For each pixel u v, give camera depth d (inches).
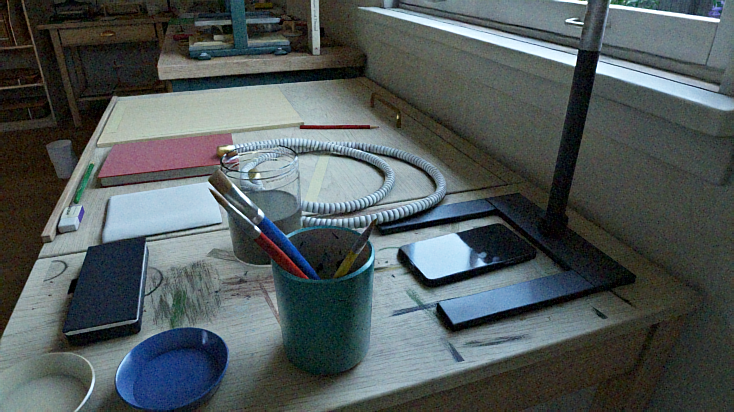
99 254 20.15
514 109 31.19
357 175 29.80
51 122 137.79
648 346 19.89
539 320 17.82
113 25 129.11
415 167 31.02
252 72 52.73
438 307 18.08
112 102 43.44
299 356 15.19
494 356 16.18
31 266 74.01
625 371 20.64
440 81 40.29
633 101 19.53
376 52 53.52
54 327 17.15
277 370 15.57
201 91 48.84
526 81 28.73
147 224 23.30
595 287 19.09
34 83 131.74
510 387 17.95
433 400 16.63
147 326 17.34
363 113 41.87
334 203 24.94
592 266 20.34
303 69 54.53
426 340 16.88
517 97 29.82
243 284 19.72
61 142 103.92
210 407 14.19
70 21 127.08
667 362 22.39
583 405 28.76
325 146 32.58
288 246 14.41
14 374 14.33
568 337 17.01
